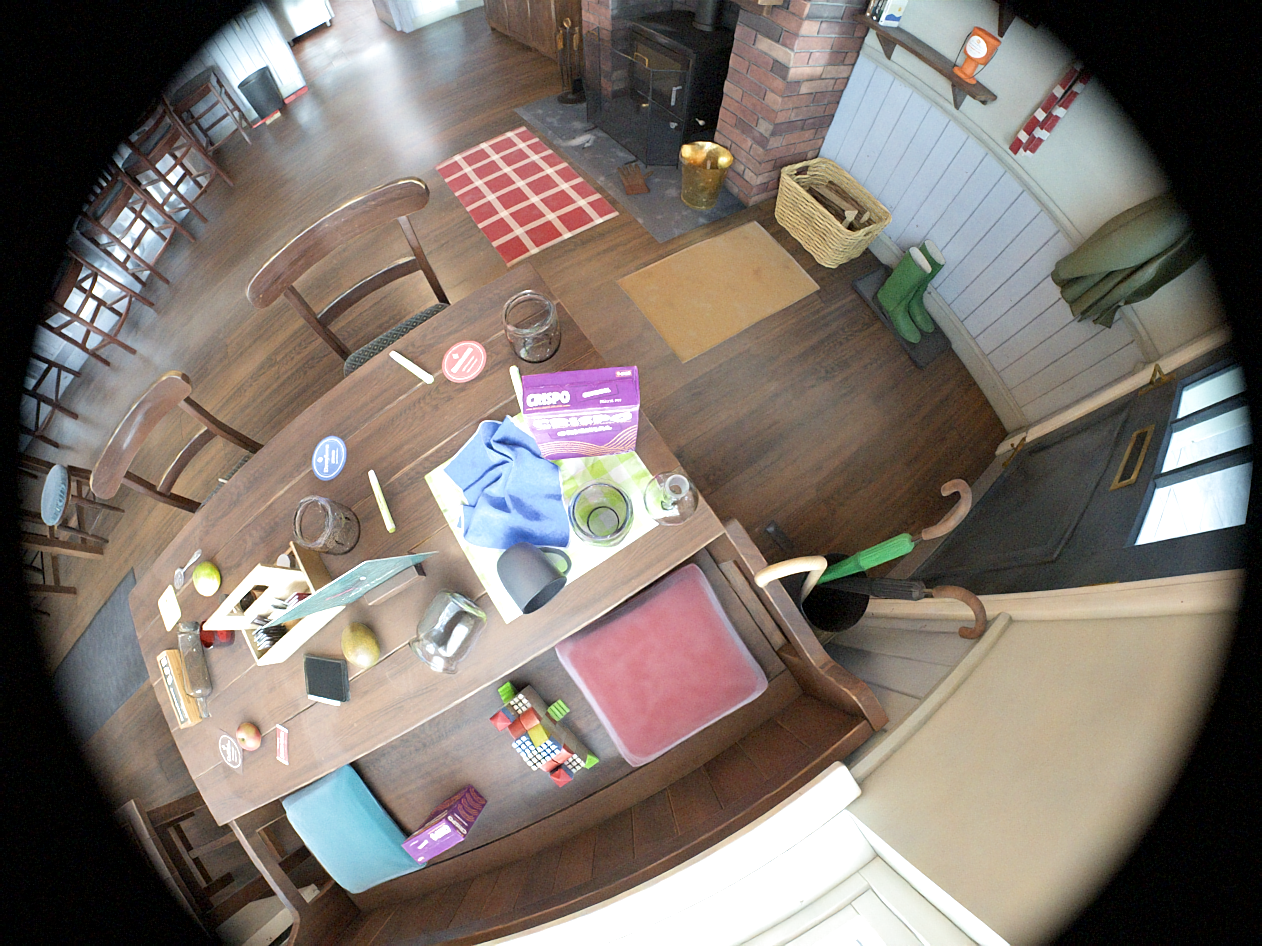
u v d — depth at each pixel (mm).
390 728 717
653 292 1764
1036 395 1456
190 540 770
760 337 1741
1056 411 1386
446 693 740
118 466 717
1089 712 338
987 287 1416
